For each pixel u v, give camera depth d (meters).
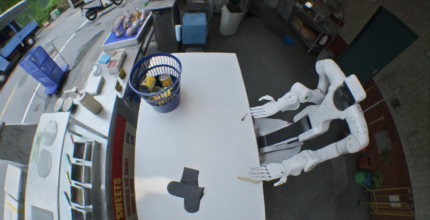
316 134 0.701
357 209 1.064
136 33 1.244
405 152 0.676
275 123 1.299
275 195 1.282
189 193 0.652
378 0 0.740
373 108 1.416
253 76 2.060
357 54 1.691
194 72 1.048
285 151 1.170
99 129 0.629
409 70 0.614
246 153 0.801
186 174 0.707
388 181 0.861
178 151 0.766
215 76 1.049
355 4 1.246
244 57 2.249
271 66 2.234
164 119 0.848
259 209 0.637
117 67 1.030
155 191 0.635
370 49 1.337
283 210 1.186
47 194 0.174
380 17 0.882
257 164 0.773
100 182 0.492
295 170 0.506
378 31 1.035
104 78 1.030
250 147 0.821
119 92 0.979
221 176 0.724
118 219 0.486
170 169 0.711
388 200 0.728
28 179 0.159
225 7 1.966
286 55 2.484
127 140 0.868
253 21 3.050
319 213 1.128
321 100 0.734
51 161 0.236
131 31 1.167
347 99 0.433
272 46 2.559
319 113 0.652
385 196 0.816
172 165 0.723
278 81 2.083
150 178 0.667
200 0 1.902
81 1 1.955
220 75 1.059
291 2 2.784
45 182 0.191
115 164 0.649
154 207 0.587
